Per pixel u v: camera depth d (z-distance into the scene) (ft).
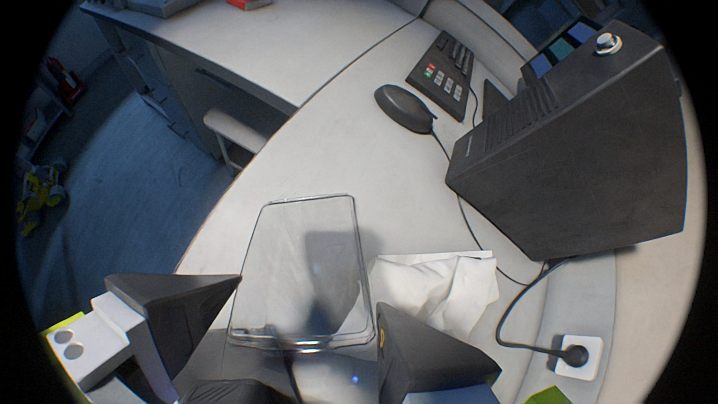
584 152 0.377
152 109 2.674
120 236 1.971
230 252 0.540
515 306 0.857
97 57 1.858
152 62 1.013
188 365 0.355
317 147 0.738
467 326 0.709
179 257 2.348
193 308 0.171
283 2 0.992
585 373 0.388
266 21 0.876
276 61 0.801
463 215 0.876
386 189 0.781
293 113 0.812
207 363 0.382
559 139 0.411
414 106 0.845
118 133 2.268
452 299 0.704
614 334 0.414
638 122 0.189
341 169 0.744
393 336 0.180
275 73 0.779
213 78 1.061
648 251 0.404
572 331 0.664
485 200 0.818
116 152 2.199
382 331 0.227
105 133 2.119
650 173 0.220
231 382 0.374
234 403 0.283
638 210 0.313
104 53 2.006
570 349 0.530
